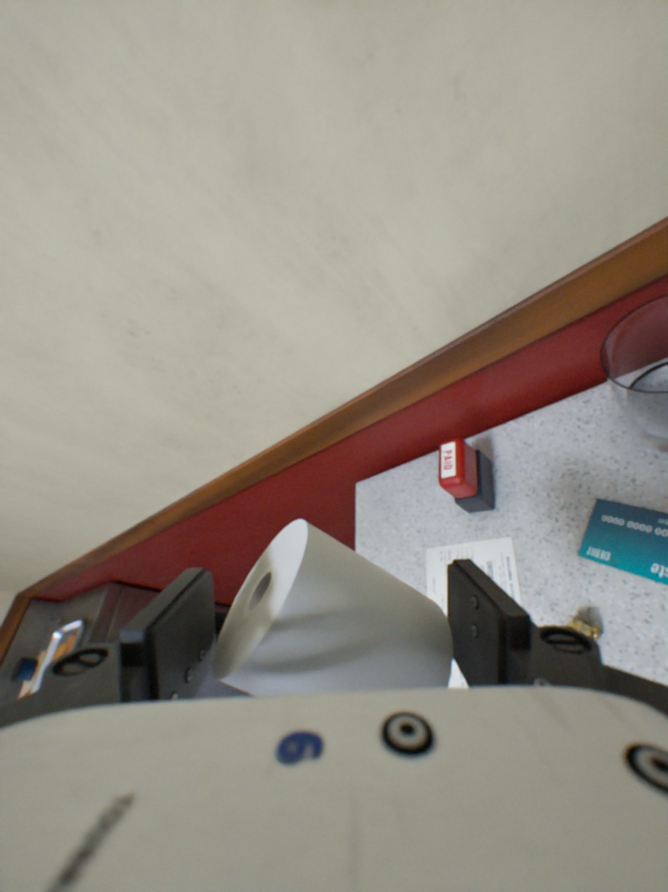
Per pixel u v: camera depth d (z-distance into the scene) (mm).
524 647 82
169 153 225
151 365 372
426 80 197
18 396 416
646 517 290
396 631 104
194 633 102
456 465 346
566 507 333
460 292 299
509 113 207
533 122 210
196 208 251
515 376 375
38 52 191
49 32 185
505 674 83
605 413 345
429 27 181
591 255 272
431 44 186
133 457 520
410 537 433
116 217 257
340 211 251
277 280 293
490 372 371
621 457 320
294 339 342
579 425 356
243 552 862
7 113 211
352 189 240
